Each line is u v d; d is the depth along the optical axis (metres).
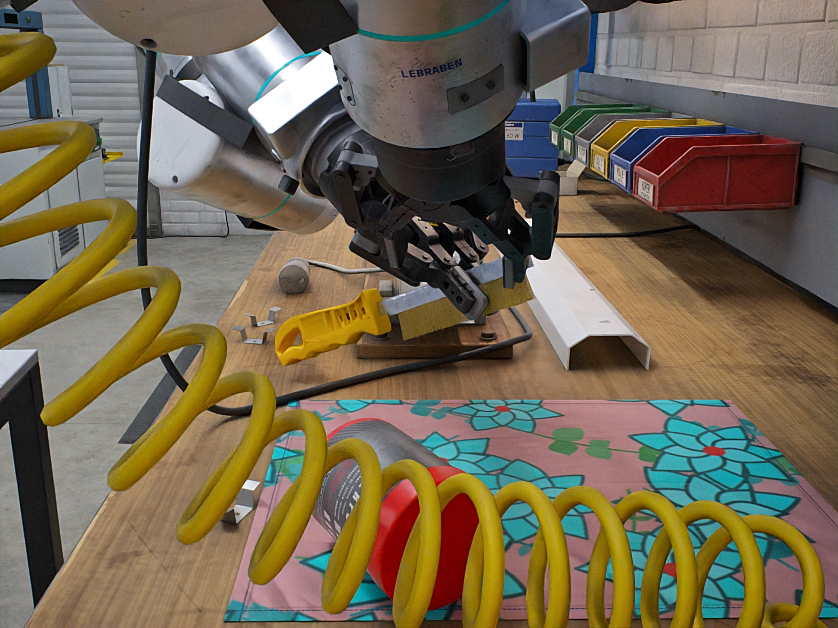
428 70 0.390
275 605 0.465
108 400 3.026
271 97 0.676
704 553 0.392
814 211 0.960
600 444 0.658
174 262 4.942
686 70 1.619
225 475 0.286
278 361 0.825
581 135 1.423
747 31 1.343
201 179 0.750
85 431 2.783
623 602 0.325
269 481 0.597
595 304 0.895
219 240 5.507
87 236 4.516
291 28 0.369
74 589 0.478
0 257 4.055
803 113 0.986
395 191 0.535
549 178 0.511
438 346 0.832
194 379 0.283
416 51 0.381
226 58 0.734
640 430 0.683
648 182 1.022
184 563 0.503
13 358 1.115
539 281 1.003
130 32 0.353
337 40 0.384
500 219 0.545
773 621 0.373
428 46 0.379
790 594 0.479
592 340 0.895
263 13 0.356
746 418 0.708
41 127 0.292
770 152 0.973
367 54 0.391
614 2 1.397
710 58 1.492
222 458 0.631
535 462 0.629
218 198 0.788
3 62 0.245
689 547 0.333
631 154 1.191
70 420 2.863
